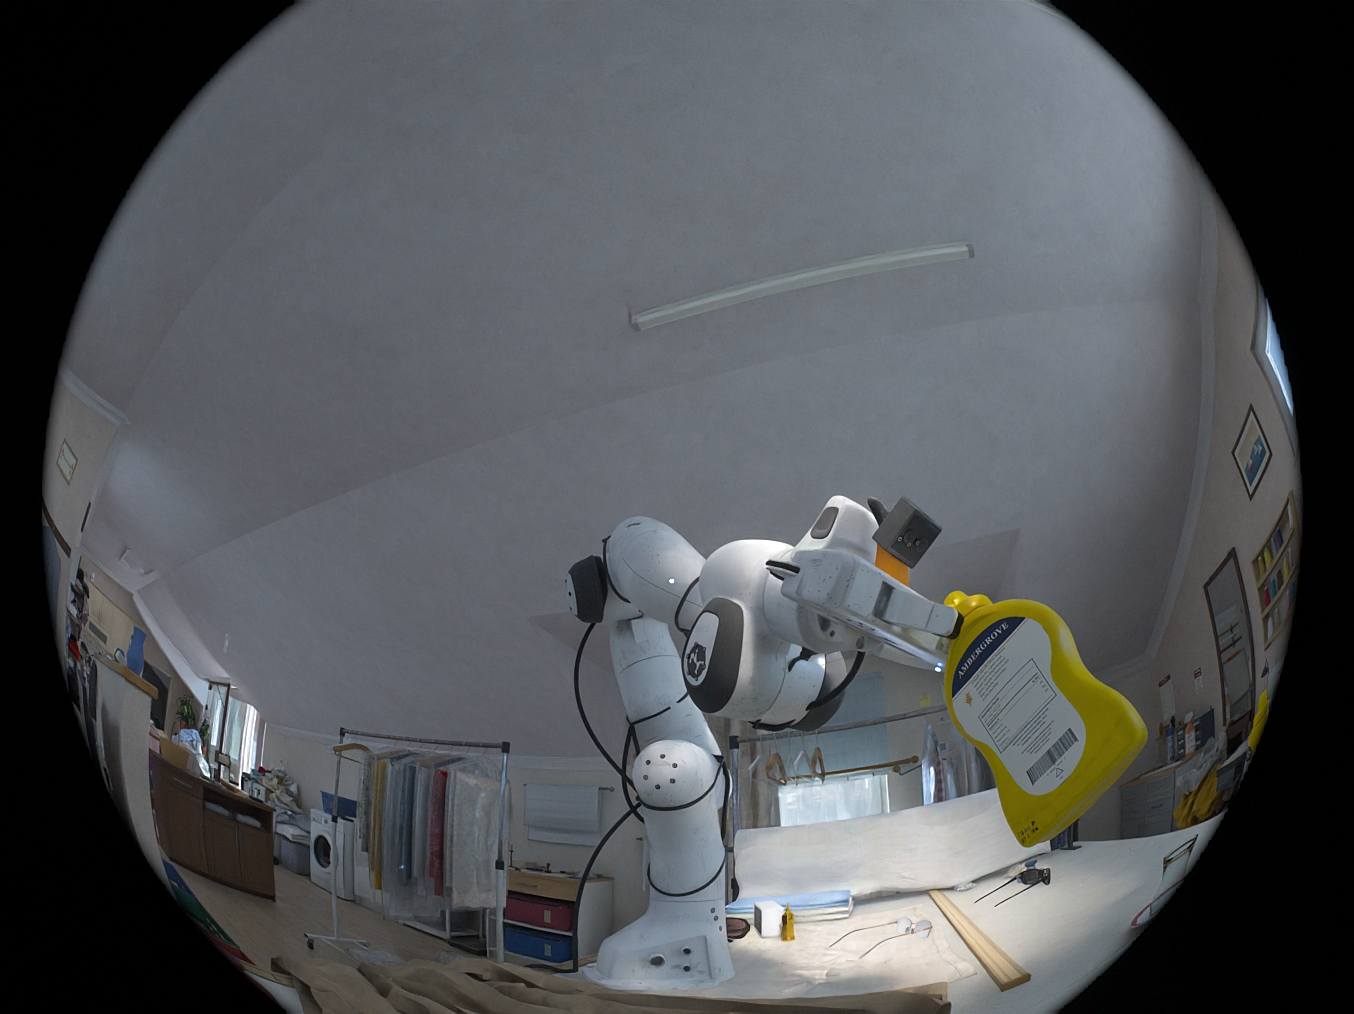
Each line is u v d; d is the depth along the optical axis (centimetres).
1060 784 19.4
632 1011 33.0
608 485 238.8
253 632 385.5
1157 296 141.2
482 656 323.0
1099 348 165.2
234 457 236.5
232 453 233.5
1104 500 202.0
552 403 216.5
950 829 105.4
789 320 182.0
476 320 180.7
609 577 77.7
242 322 164.4
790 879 114.6
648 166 135.6
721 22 95.5
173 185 85.8
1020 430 193.9
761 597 47.4
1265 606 99.7
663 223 152.0
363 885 327.1
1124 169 100.1
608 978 52.0
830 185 137.8
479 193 139.3
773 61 105.2
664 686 81.0
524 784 380.8
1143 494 194.8
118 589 520.4
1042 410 186.8
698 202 145.7
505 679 332.8
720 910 62.0
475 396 211.9
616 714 371.2
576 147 129.3
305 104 92.9
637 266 165.2
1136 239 123.5
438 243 152.7
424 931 298.5
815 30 94.7
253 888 194.8
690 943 56.3
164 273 123.5
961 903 77.0
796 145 127.7
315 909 242.8
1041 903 52.3
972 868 97.0
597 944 277.8
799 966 57.8
